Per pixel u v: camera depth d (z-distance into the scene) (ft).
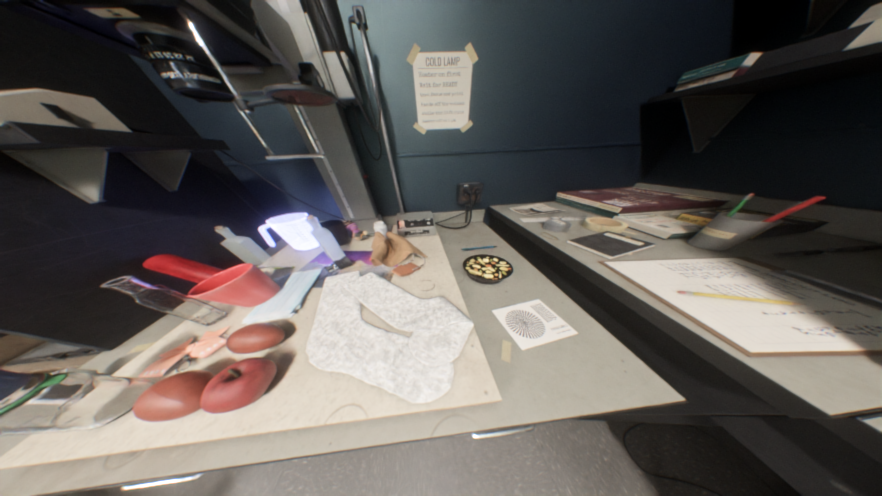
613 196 2.212
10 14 0.941
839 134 1.387
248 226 2.089
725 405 0.741
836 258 1.159
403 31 1.395
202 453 0.684
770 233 1.372
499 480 1.798
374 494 1.758
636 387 0.807
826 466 0.588
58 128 0.761
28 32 0.981
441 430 0.710
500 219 2.353
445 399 0.727
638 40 1.562
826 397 0.548
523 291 1.389
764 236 1.394
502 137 2.017
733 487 1.700
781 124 1.594
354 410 0.709
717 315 0.808
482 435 0.848
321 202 2.370
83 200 1.071
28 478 0.647
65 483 0.633
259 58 0.659
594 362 0.908
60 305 0.959
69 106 0.816
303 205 2.375
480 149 2.071
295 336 1.022
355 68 1.514
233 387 0.656
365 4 1.288
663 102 1.847
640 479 1.765
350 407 0.718
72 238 1.020
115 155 1.213
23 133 0.695
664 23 1.504
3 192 0.865
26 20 0.981
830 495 0.589
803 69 1.130
